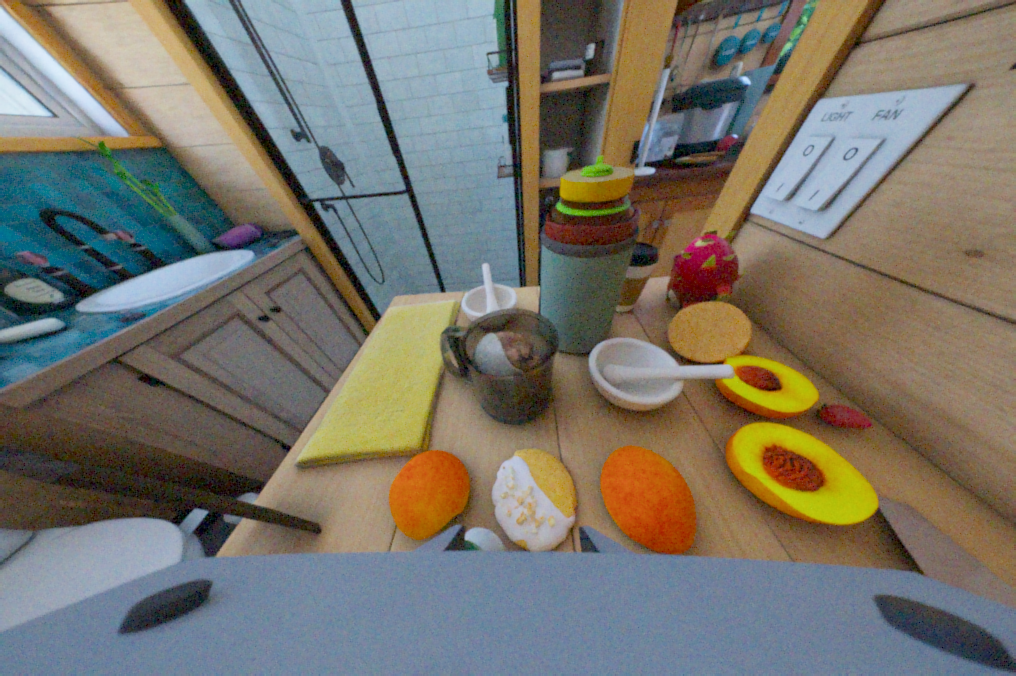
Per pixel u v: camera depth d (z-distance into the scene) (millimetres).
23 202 807
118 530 656
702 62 1272
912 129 224
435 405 313
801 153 296
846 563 183
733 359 281
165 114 1020
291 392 1103
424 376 336
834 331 280
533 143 917
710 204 1192
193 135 1060
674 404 282
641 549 195
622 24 736
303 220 1129
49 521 824
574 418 280
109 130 1004
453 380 340
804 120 300
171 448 761
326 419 305
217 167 1134
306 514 237
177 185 1116
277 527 232
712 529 200
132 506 892
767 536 195
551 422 280
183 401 788
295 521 203
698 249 323
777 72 1303
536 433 272
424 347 382
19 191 803
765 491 194
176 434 772
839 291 274
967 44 206
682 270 347
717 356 291
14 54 876
